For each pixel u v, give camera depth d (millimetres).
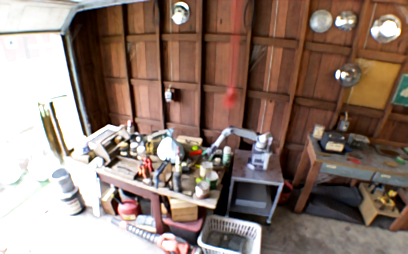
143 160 2108
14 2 1454
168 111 2800
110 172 1912
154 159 2174
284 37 2124
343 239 1943
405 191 2028
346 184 2615
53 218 2122
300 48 2026
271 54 2246
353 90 2072
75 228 2038
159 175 1783
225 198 2607
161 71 2766
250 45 2267
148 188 1787
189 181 1870
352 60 1881
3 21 1530
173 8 2345
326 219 2214
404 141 2083
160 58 2666
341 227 2090
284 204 2481
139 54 2818
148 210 2380
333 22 1858
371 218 2008
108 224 2138
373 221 2125
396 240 1860
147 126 3368
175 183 1680
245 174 1988
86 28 2765
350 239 1934
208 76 2637
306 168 2733
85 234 1983
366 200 2194
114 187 2673
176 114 3067
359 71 1886
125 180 1860
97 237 1967
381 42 1756
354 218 2137
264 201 2138
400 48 1719
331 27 1887
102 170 1955
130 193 2535
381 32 1698
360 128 2229
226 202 2542
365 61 1897
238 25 2219
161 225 1860
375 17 1689
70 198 2061
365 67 1922
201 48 2417
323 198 2326
